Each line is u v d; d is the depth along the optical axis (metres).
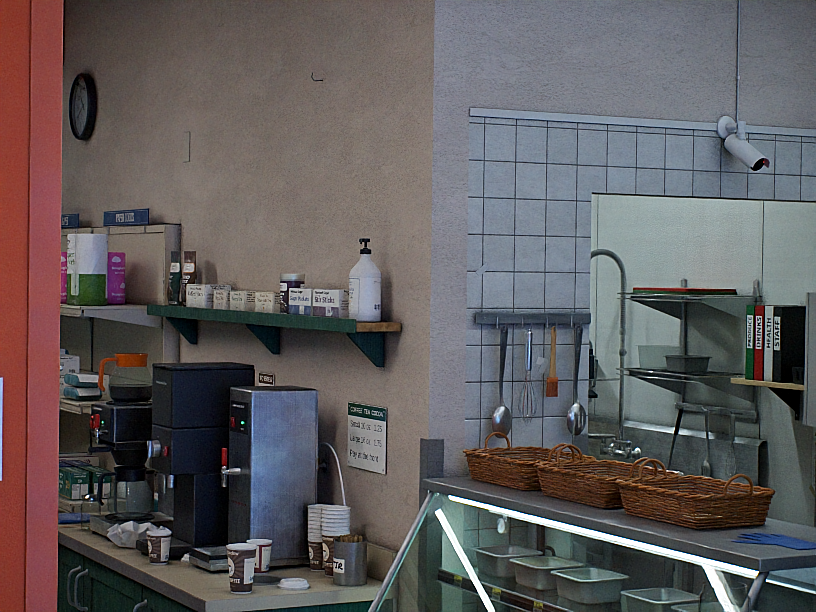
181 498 5.752
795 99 5.672
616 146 5.352
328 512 5.329
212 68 6.570
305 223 5.828
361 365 5.456
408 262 5.184
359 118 5.474
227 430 5.700
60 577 6.279
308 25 5.813
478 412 5.147
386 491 5.304
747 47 5.576
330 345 5.655
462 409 5.121
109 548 5.829
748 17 5.576
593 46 5.304
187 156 6.787
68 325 7.961
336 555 5.213
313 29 5.778
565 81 5.261
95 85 7.811
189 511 5.687
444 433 5.095
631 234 8.139
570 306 5.288
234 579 5.050
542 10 5.217
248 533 5.432
